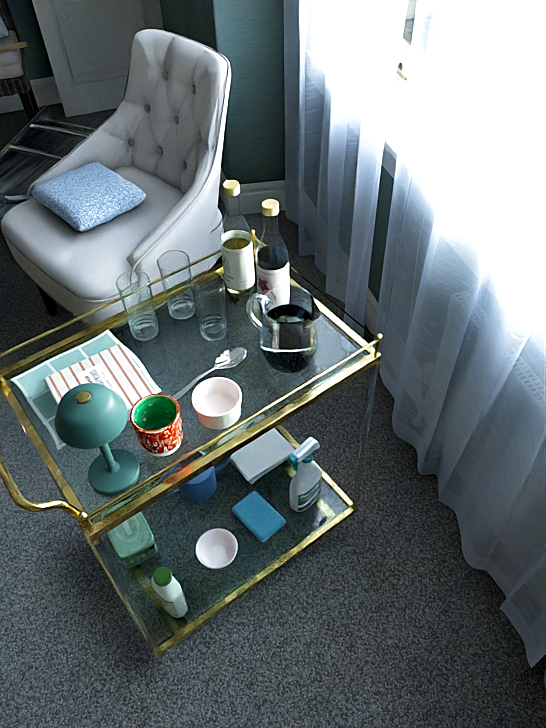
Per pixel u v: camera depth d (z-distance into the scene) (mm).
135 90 2096
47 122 3016
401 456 1979
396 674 1563
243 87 2427
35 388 1235
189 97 1974
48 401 1213
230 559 1647
